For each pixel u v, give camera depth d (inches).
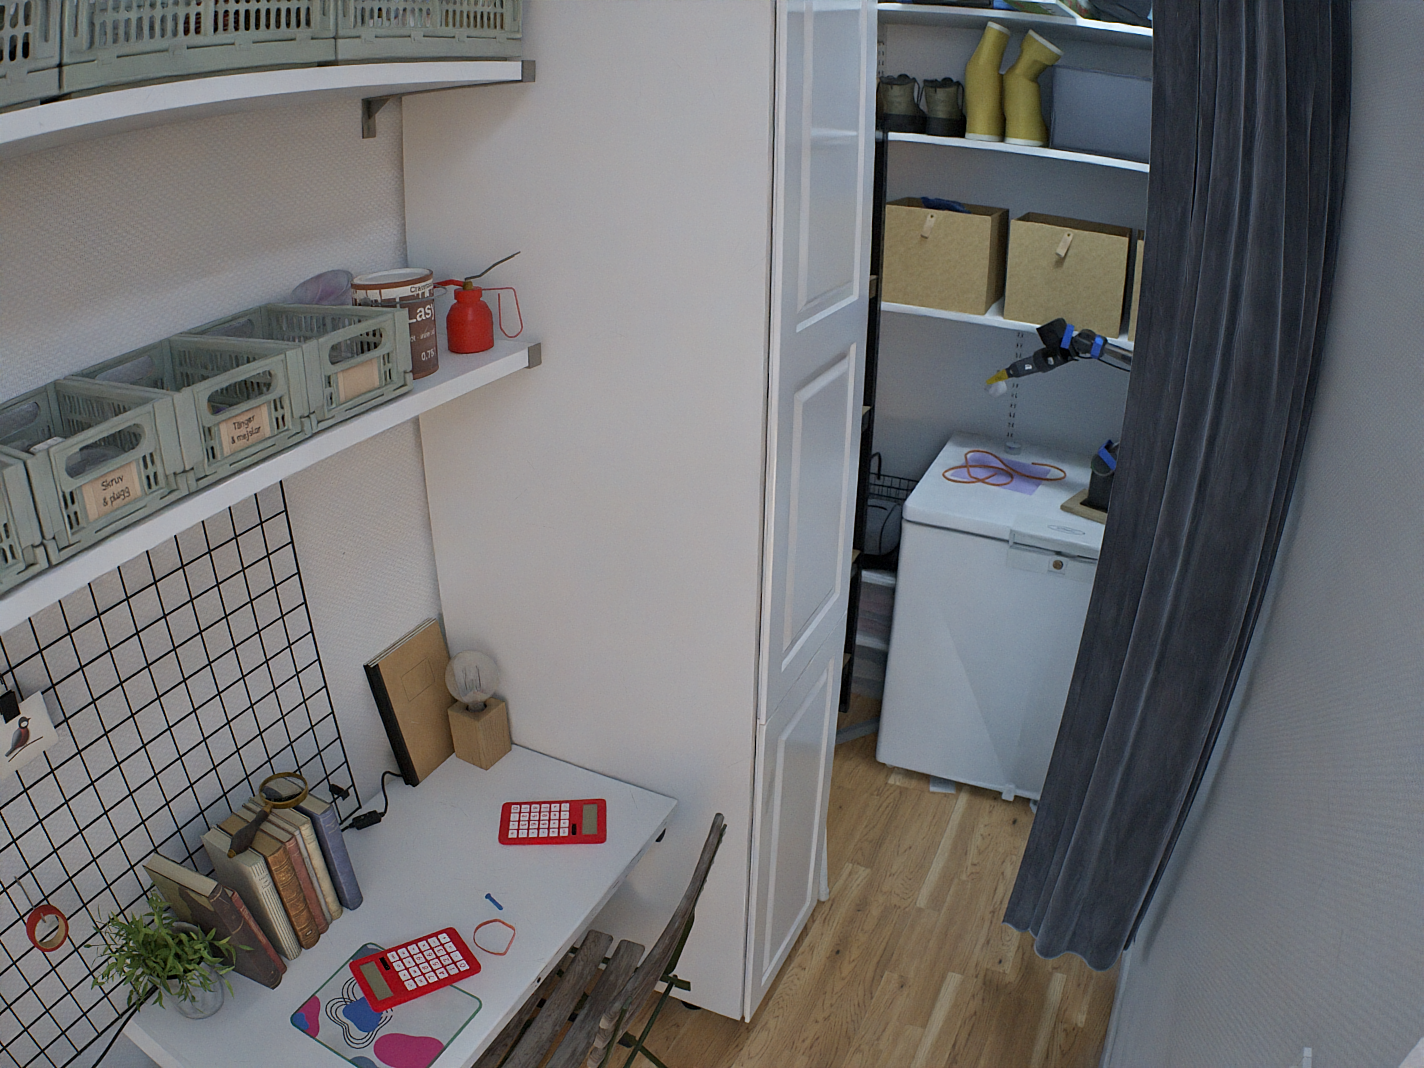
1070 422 109.79
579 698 63.48
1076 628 89.21
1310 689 41.36
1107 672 62.96
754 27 40.93
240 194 42.46
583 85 45.78
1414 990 18.52
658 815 61.68
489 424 57.41
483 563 62.31
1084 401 107.99
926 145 103.54
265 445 34.95
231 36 27.25
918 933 83.96
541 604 61.48
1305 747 39.60
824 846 84.22
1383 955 21.83
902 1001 76.49
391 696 61.08
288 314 44.22
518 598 62.17
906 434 119.78
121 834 42.03
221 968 38.98
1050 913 70.93
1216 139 44.72
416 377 45.11
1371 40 35.41
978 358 111.74
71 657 38.25
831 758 75.89
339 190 48.94
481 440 58.19
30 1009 35.24
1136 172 94.15
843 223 53.13
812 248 49.24
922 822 98.40
